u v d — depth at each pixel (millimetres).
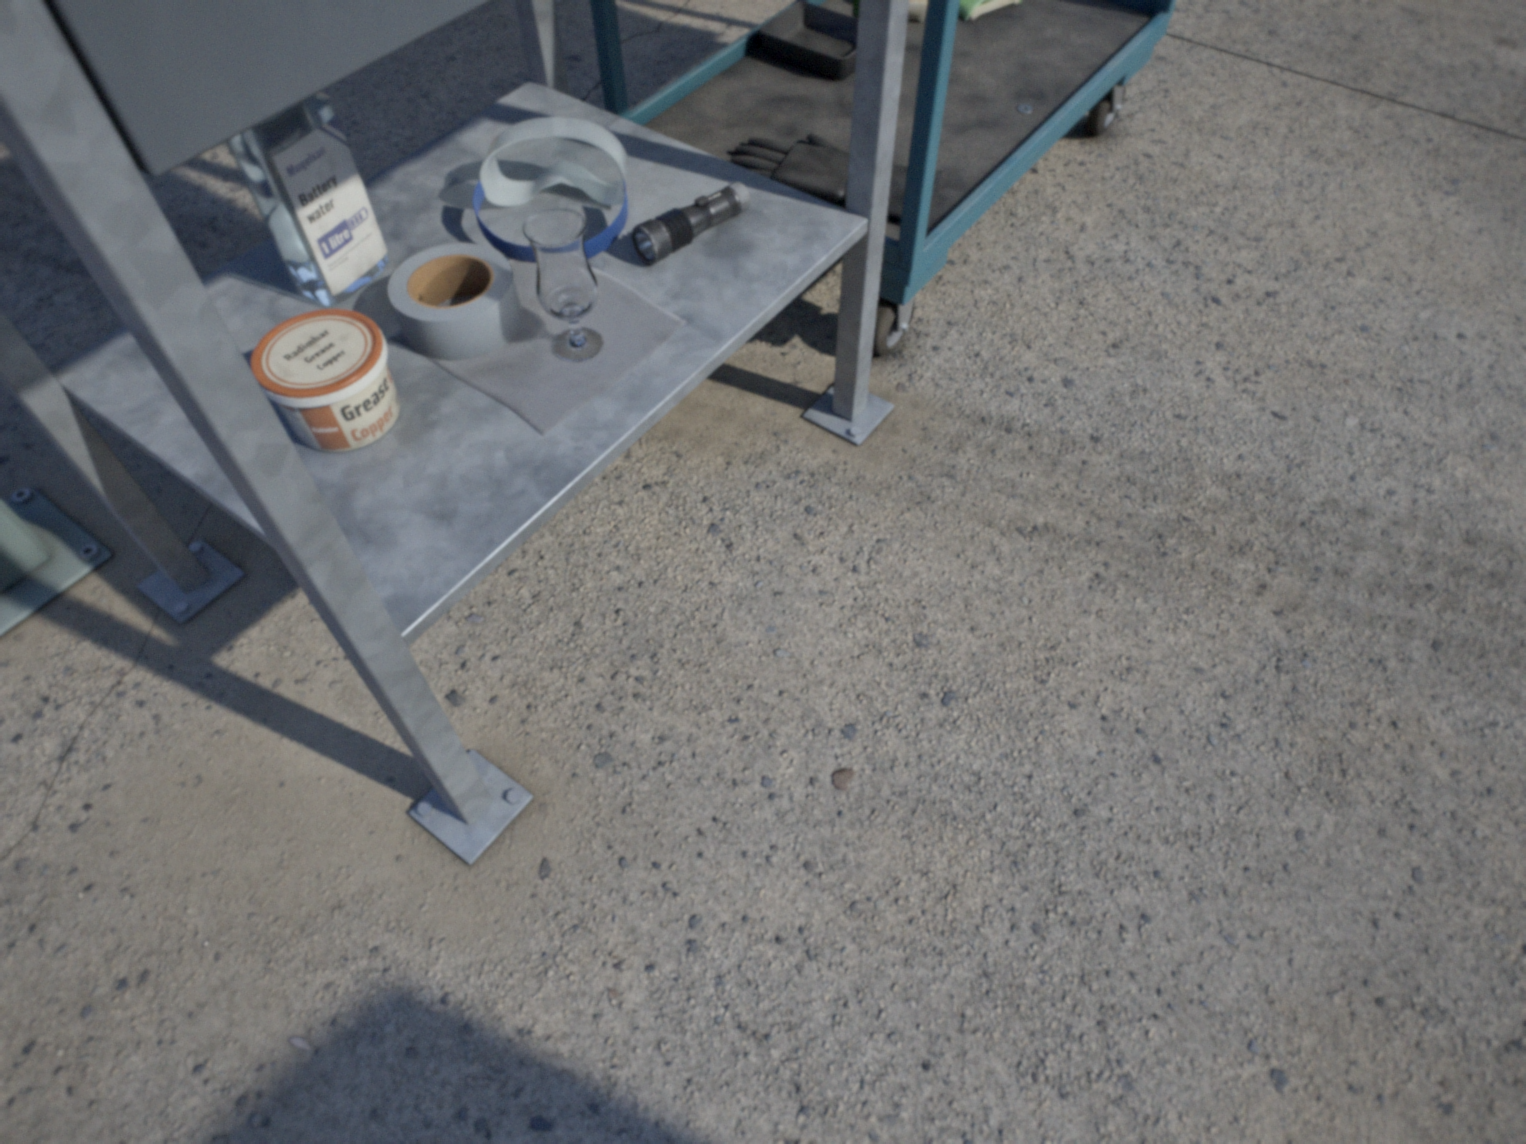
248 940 947
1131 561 1197
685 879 976
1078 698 1088
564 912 959
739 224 1079
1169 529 1226
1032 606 1161
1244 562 1194
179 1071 881
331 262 968
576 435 895
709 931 946
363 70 1918
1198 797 1019
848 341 1231
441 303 1006
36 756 1064
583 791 1032
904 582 1184
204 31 437
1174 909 952
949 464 1294
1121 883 968
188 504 1272
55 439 965
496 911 960
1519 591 1164
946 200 1301
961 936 940
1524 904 950
